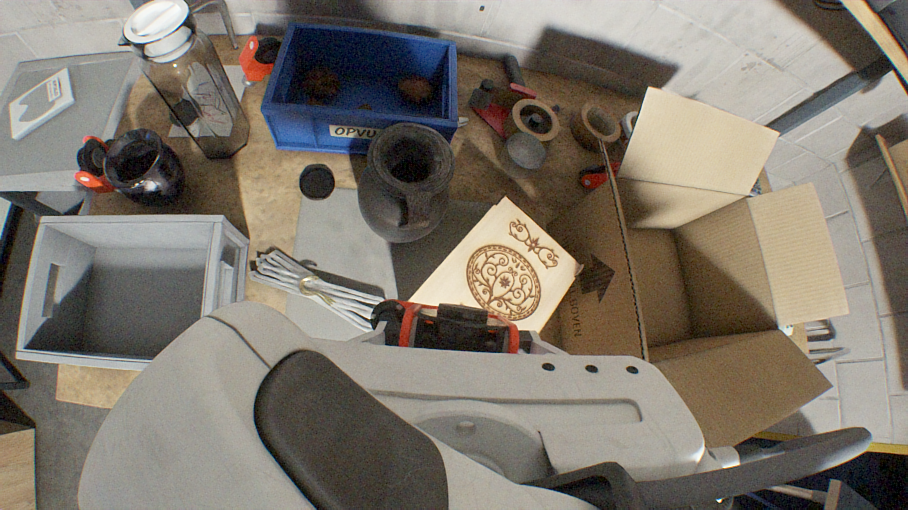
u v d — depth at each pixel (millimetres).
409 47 556
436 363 147
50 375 956
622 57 706
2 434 695
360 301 517
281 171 543
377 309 244
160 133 506
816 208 444
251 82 551
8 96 463
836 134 866
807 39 546
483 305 445
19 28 421
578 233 528
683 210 588
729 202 554
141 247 444
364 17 615
